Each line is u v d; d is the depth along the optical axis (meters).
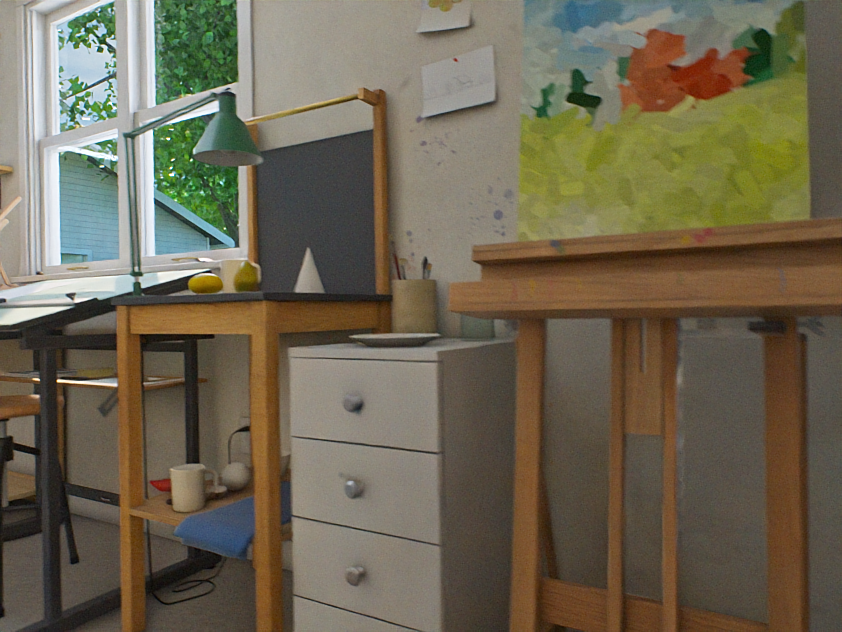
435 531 1.127
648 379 1.017
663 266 1.002
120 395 1.550
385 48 1.726
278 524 1.322
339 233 1.777
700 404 1.324
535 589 1.071
